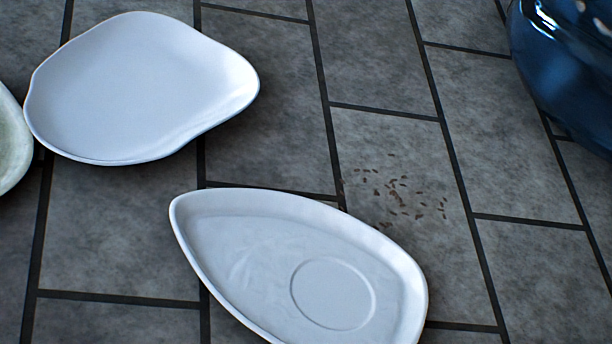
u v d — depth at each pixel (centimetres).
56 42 65.4
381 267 58.7
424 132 70.4
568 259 65.2
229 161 62.2
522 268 63.2
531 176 70.5
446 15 83.0
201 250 55.5
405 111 71.5
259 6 75.6
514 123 74.6
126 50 65.7
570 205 69.5
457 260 61.9
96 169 58.2
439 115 72.4
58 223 54.4
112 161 56.8
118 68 64.2
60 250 53.2
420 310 56.2
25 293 50.5
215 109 63.9
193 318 52.6
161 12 71.2
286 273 56.1
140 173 59.1
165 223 56.8
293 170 63.4
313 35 75.0
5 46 63.6
